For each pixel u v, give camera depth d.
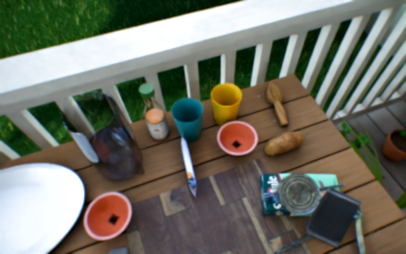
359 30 0.975
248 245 0.609
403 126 1.677
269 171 0.710
